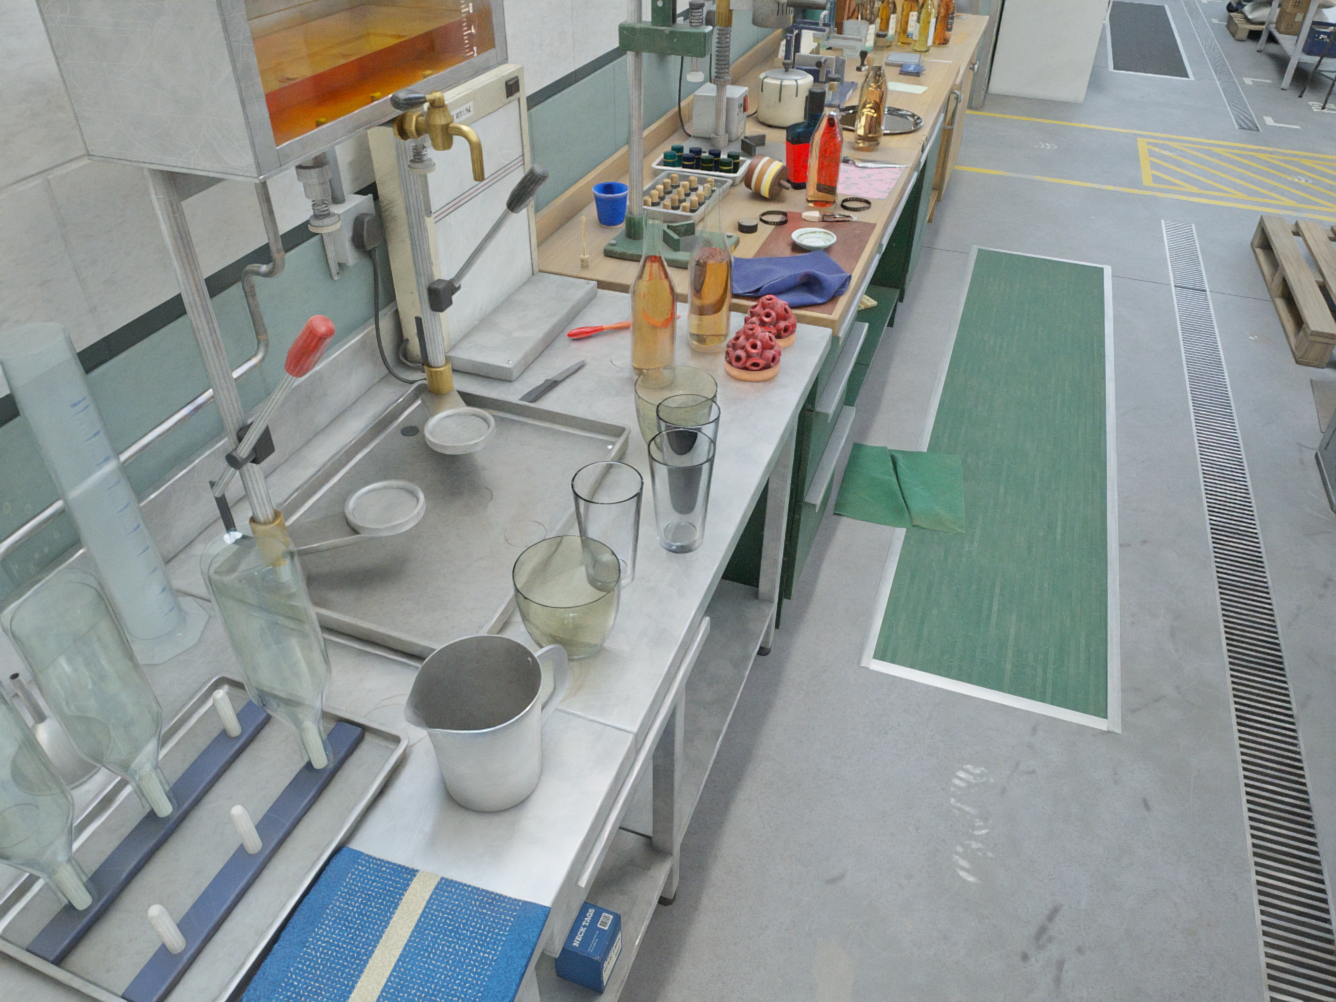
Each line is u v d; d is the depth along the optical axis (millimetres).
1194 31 8143
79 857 890
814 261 1987
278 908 855
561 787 968
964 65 3730
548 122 2052
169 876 877
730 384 1602
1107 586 2469
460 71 1054
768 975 1666
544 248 2049
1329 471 2801
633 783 1033
